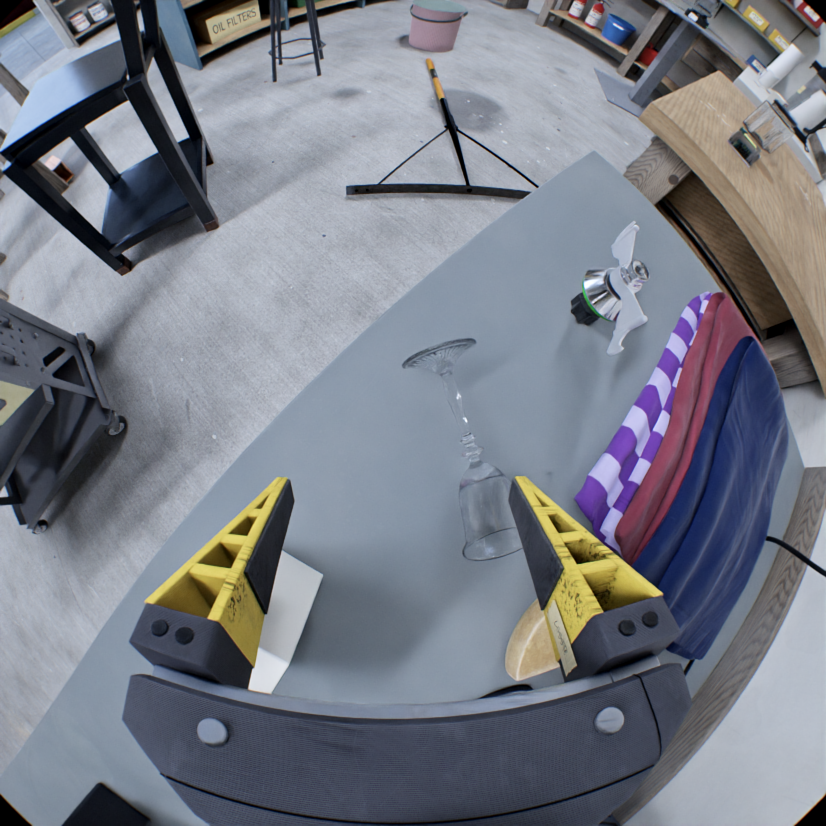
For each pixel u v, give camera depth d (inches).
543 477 10.01
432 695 8.72
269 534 3.70
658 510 9.67
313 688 8.34
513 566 9.57
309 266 42.59
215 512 8.78
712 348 10.40
